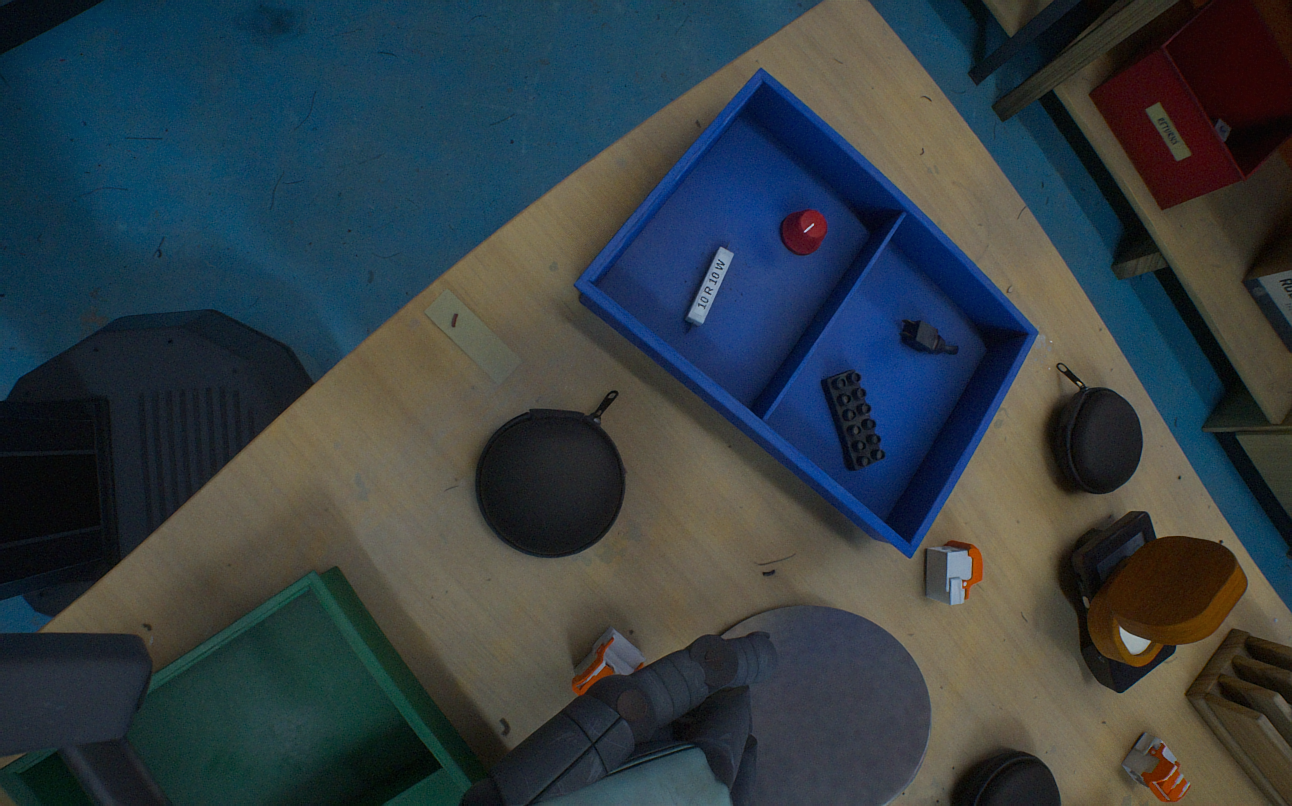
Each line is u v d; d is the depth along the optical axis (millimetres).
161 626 282
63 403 754
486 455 299
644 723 189
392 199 1109
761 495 349
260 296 1055
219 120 1044
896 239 362
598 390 333
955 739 373
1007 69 1415
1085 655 392
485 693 315
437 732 287
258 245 1056
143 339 784
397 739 301
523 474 290
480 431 320
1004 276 391
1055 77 1214
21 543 626
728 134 349
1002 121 1399
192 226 1031
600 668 299
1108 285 1456
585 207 334
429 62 1128
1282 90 1171
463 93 1140
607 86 1199
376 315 1098
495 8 1157
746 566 346
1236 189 1334
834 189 361
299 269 1071
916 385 368
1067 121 1450
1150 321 1486
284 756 289
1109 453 364
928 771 368
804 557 354
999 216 392
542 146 1169
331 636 297
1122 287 1467
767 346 349
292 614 293
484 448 302
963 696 375
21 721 90
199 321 830
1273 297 1297
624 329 320
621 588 332
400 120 1114
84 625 275
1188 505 424
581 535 297
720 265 334
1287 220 1367
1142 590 324
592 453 298
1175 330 1506
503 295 324
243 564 293
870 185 335
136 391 780
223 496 292
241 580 292
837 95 369
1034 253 397
